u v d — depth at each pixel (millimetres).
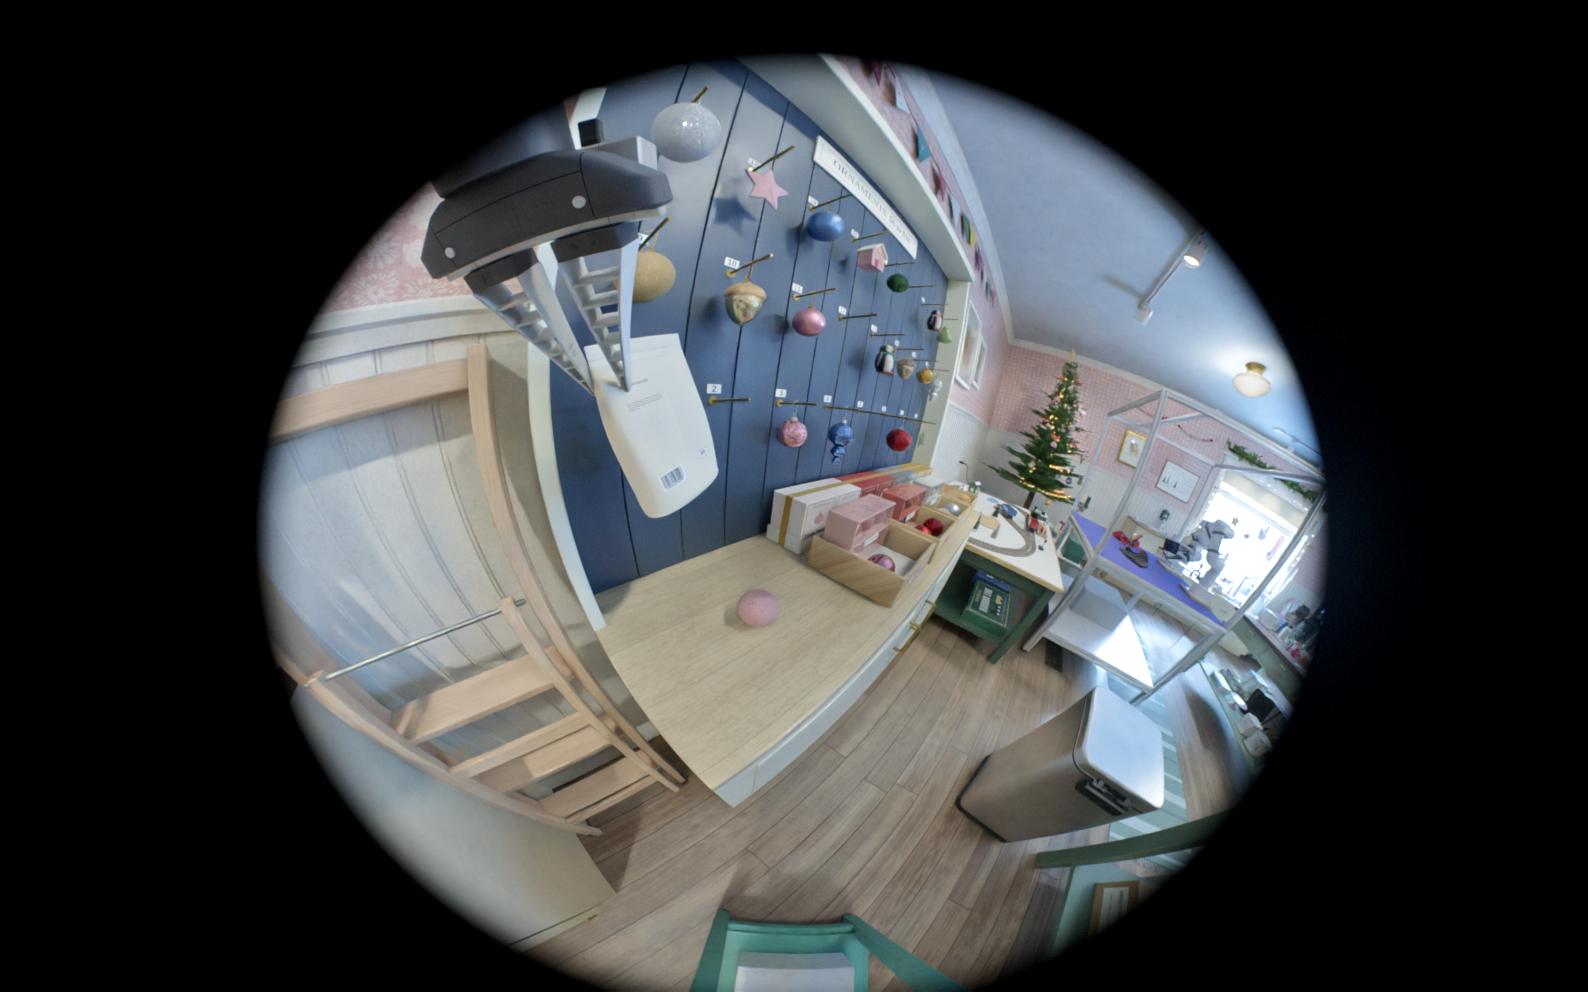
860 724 954
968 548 1187
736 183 186
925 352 852
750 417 491
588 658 489
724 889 338
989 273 1141
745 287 274
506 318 80
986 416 2657
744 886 356
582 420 288
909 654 1315
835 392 621
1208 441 1067
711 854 440
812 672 354
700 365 368
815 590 514
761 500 626
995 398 2801
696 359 358
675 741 238
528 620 360
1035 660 1252
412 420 134
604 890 231
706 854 437
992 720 932
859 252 378
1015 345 2435
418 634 195
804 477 693
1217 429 940
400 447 133
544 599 295
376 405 80
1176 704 685
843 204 303
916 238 490
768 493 627
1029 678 1135
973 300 1105
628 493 391
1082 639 1104
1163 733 560
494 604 302
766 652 377
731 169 163
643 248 198
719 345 369
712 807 592
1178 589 706
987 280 1159
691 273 264
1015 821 401
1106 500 2314
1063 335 1672
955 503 917
